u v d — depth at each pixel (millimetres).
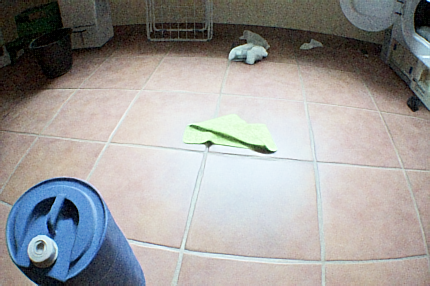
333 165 1043
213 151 1111
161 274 735
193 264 763
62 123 1267
